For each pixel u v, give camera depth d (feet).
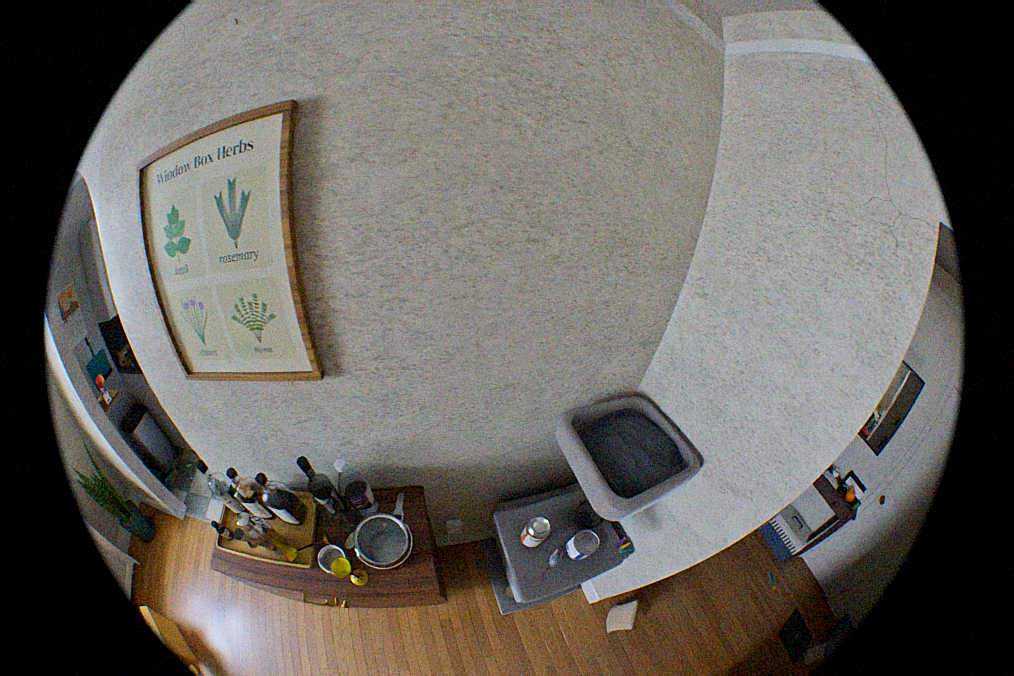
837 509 1.885
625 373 2.621
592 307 2.012
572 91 1.113
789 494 1.012
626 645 2.291
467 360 1.934
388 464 2.343
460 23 0.743
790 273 1.168
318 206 1.105
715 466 1.780
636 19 0.792
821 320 0.953
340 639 1.903
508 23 0.789
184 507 2.257
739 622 1.864
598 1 0.705
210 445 1.555
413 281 1.511
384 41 0.706
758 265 1.429
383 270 1.419
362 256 1.336
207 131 0.520
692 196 1.707
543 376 2.257
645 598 3.158
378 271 1.412
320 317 1.428
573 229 1.620
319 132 0.893
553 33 0.862
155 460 2.229
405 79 0.882
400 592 1.556
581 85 1.096
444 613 2.928
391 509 2.308
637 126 1.306
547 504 2.385
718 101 1.230
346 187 1.110
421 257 1.450
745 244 1.512
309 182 1.018
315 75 0.691
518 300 1.791
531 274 1.714
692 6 0.621
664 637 2.247
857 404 0.631
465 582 3.549
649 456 1.960
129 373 1.932
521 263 1.652
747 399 1.564
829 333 0.893
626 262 1.877
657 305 2.233
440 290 1.593
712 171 1.614
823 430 0.871
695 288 2.074
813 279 0.987
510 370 2.108
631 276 1.963
